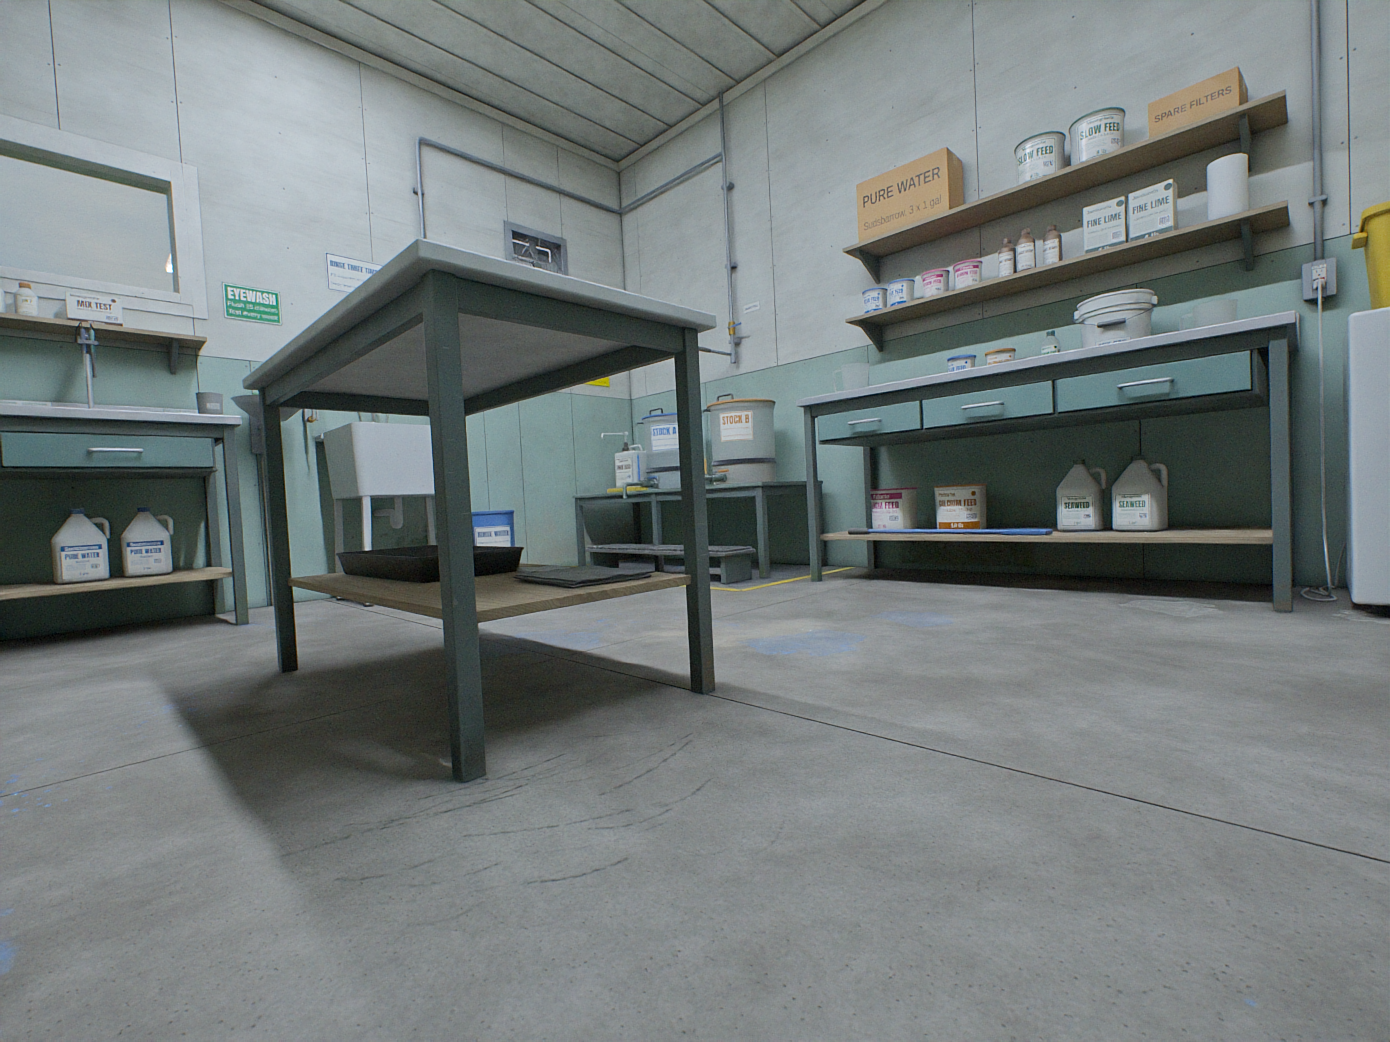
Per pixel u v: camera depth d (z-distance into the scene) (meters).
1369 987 0.510
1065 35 2.714
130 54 2.813
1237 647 1.527
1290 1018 0.485
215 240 3.024
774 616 2.219
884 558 3.451
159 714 1.421
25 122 2.576
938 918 0.618
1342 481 2.213
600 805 0.886
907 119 3.218
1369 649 1.455
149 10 2.861
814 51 3.567
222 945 0.631
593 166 4.627
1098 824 0.773
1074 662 1.470
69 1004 0.562
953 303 3.020
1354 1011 0.489
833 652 1.674
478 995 0.549
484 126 4.019
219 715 1.391
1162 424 2.559
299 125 3.282
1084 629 1.792
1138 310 2.368
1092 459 2.738
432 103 3.782
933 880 0.678
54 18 2.644
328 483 3.358
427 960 0.595
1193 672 1.351
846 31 3.423
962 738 1.058
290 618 1.765
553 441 4.356
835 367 3.593
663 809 0.865
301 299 3.279
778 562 3.958
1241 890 0.637
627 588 1.242
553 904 0.670
